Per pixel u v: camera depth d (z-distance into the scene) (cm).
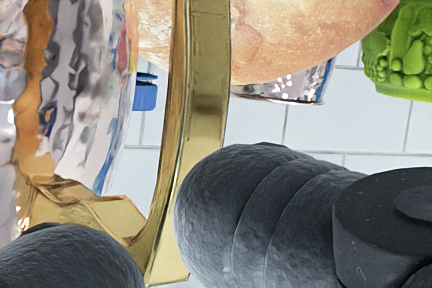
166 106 18.3
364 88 101.6
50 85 20.0
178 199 14.4
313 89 83.5
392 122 104.2
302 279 12.7
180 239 14.3
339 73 99.7
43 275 14.7
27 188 20.4
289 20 29.5
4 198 20.2
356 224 12.0
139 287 15.6
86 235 15.6
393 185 12.7
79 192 20.8
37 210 20.4
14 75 19.5
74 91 20.4
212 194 13.8
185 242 14.2
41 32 19.7
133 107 65.5
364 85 101.5
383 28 65.9
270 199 13.2
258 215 13.2
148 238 18.7
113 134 21.9
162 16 30.8
